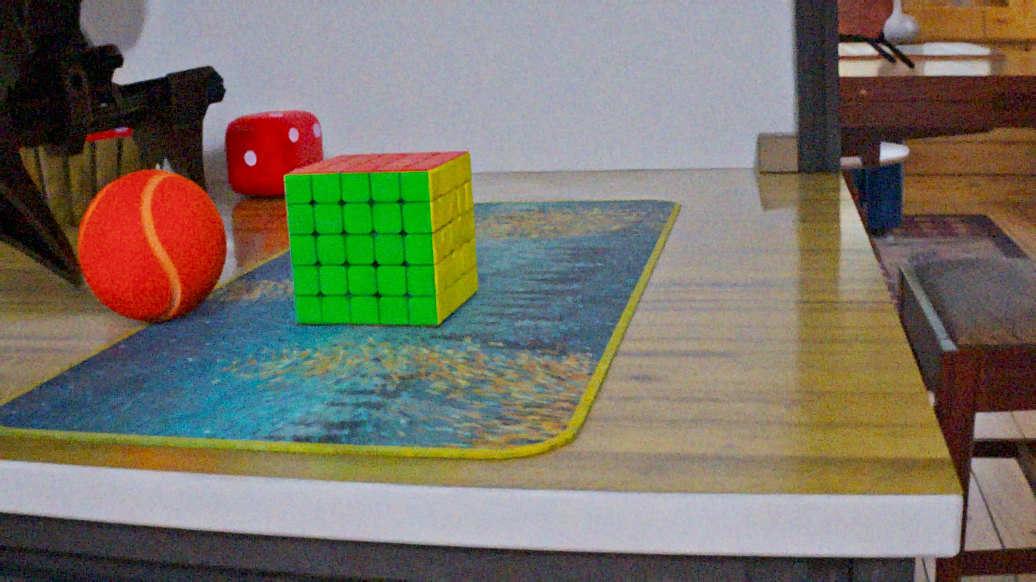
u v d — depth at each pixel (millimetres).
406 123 964
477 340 466
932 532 301
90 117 545
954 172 4909
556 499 321
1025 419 2366
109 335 508
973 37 4758
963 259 1681
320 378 427
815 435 347
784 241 631
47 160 783
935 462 320
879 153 1364
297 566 355
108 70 566
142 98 578
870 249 600
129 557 368
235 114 994
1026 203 4846
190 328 508
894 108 1132
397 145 969
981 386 1332
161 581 379
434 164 489
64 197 800
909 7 4806
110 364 457
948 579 1400
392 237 484
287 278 598
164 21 990
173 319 525
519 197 825
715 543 314
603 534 320
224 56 985
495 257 621
